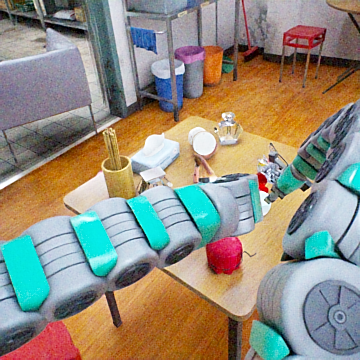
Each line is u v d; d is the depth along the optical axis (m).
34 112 2.655
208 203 0.539
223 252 0.888
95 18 2.830
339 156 0.386
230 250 0.892
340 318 0.298
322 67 3.892
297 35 3.308
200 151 1.282
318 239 0.327
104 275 0.435
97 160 2.751
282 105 3.270
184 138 1.476
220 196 0.557
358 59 3.739
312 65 3.957
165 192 0.524
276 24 3.900
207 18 3.830
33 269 0.409
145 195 0.515
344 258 0.328
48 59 2.541
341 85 3.508
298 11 3.801
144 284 1.823
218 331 1.603
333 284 0.305
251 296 0.872
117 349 1.570
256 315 1.652
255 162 1.310
